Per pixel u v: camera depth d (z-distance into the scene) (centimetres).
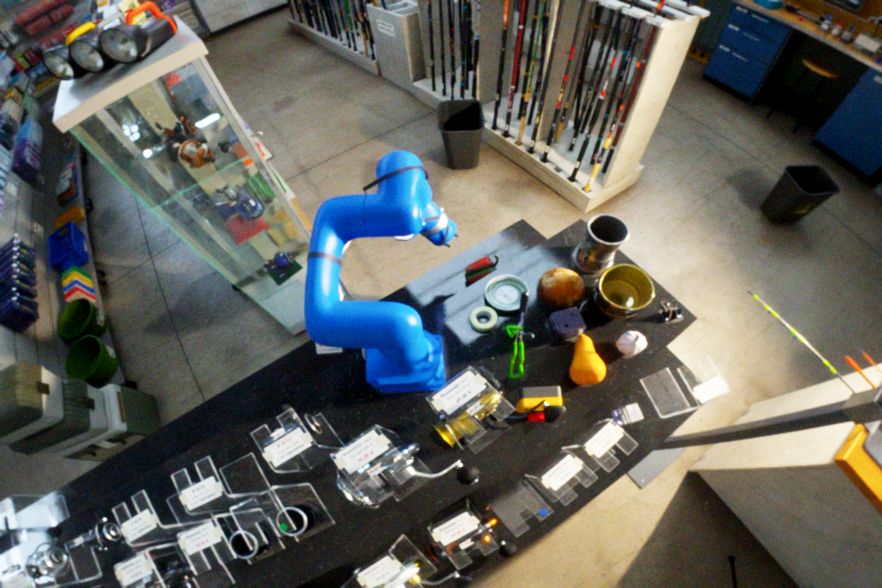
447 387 58.7
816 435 86.6
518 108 248.7
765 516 106.1
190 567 51.7
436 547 63.6
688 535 128.8
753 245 194.2
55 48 63.1
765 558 116.2
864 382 85.6
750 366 161.1
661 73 138.4
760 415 133.3
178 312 211.5
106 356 174.3
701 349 169.3
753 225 201.0
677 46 127.2
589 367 69.6
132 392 168.8
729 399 155.2
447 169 244.0
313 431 63.4
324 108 296.5
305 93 313.7
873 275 173.2
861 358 151.2
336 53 350.5
